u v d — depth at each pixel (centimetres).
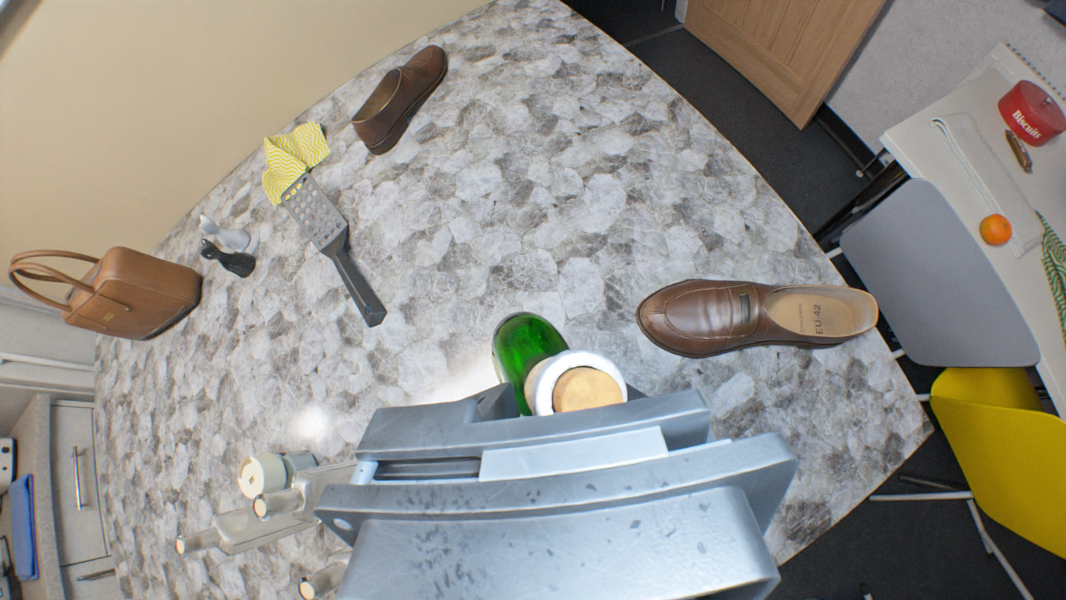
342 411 46.4
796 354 38.4
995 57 49.8
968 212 43.7
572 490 6.0
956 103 49.8
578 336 43.9
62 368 62.0
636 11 170.4
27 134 31.2
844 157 125.1
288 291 54.2
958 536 75.4
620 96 53.6
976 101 48.9
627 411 7.4
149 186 57.1
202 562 42.8
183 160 58.7
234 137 63.0
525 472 6.9
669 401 7.4
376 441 8.1
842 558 85.3
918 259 48.8
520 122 55.2
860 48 93.1
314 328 51.1
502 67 60.3
